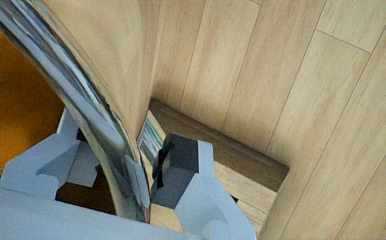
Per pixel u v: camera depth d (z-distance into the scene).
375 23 0.373
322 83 0.415
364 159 0.433
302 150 0.456
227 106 0.468
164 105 0.498
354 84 0.404
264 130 0.464
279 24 0.406
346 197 0.461
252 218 0.475
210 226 0.154
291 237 0.515
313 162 0.458
